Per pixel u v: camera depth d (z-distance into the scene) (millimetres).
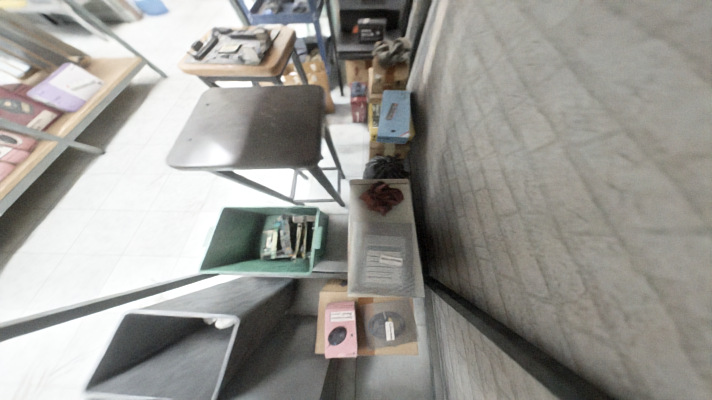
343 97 1161
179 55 1438
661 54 145
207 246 537
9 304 681
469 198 404
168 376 344
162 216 824
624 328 161
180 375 348
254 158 269
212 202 850
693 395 127
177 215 825
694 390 127
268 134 290
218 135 292
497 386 308
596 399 150
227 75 424
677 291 135
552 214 225
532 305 249
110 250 761
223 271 506
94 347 616
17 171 758
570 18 211
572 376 174
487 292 338
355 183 457
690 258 130
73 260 747
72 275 721
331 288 515
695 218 128
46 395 565
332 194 547
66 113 915
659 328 142
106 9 1642
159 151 998
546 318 229
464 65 440
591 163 188
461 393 416
